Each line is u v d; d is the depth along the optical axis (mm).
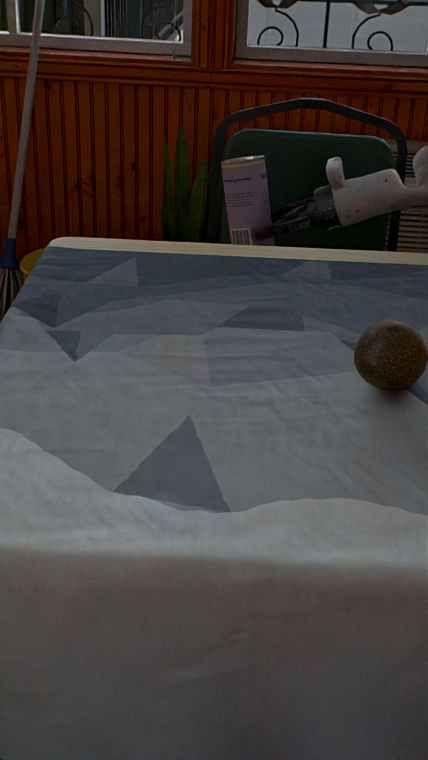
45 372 1010
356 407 964
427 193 1546
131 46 2843
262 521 785
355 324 1150
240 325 1136
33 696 783
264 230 1619
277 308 1186
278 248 1387
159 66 2759
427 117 2768
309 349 1083
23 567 731
